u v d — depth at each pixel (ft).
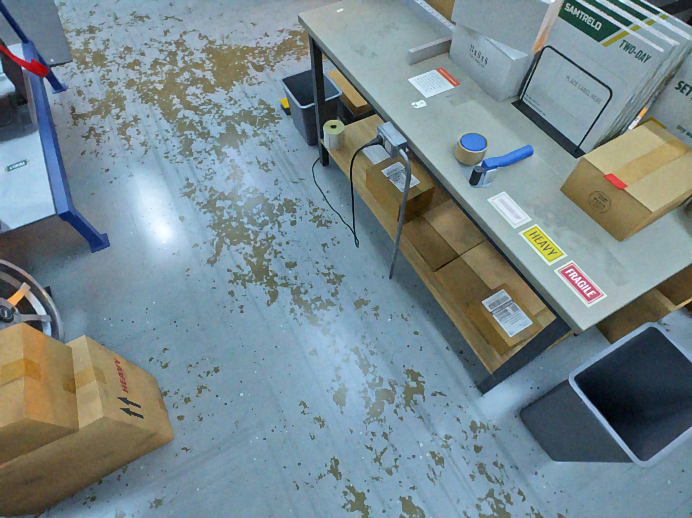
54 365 3.421
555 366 5.312
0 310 4.648
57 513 4.492
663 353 3.907
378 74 4.379
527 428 4.916
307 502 4.528
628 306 4.945
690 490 4.559
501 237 3.239
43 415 3.056
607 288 2.991
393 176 5.697
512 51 3.778
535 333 4.539
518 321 4.462
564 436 4.191
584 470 4.673
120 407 3.861
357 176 6.232
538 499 4.525
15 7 10.008
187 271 6.118
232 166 7.261
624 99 3.220
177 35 9.504
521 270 3.164
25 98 6.436
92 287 5.987
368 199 5.988
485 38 3.921
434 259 5.279
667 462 4.709
